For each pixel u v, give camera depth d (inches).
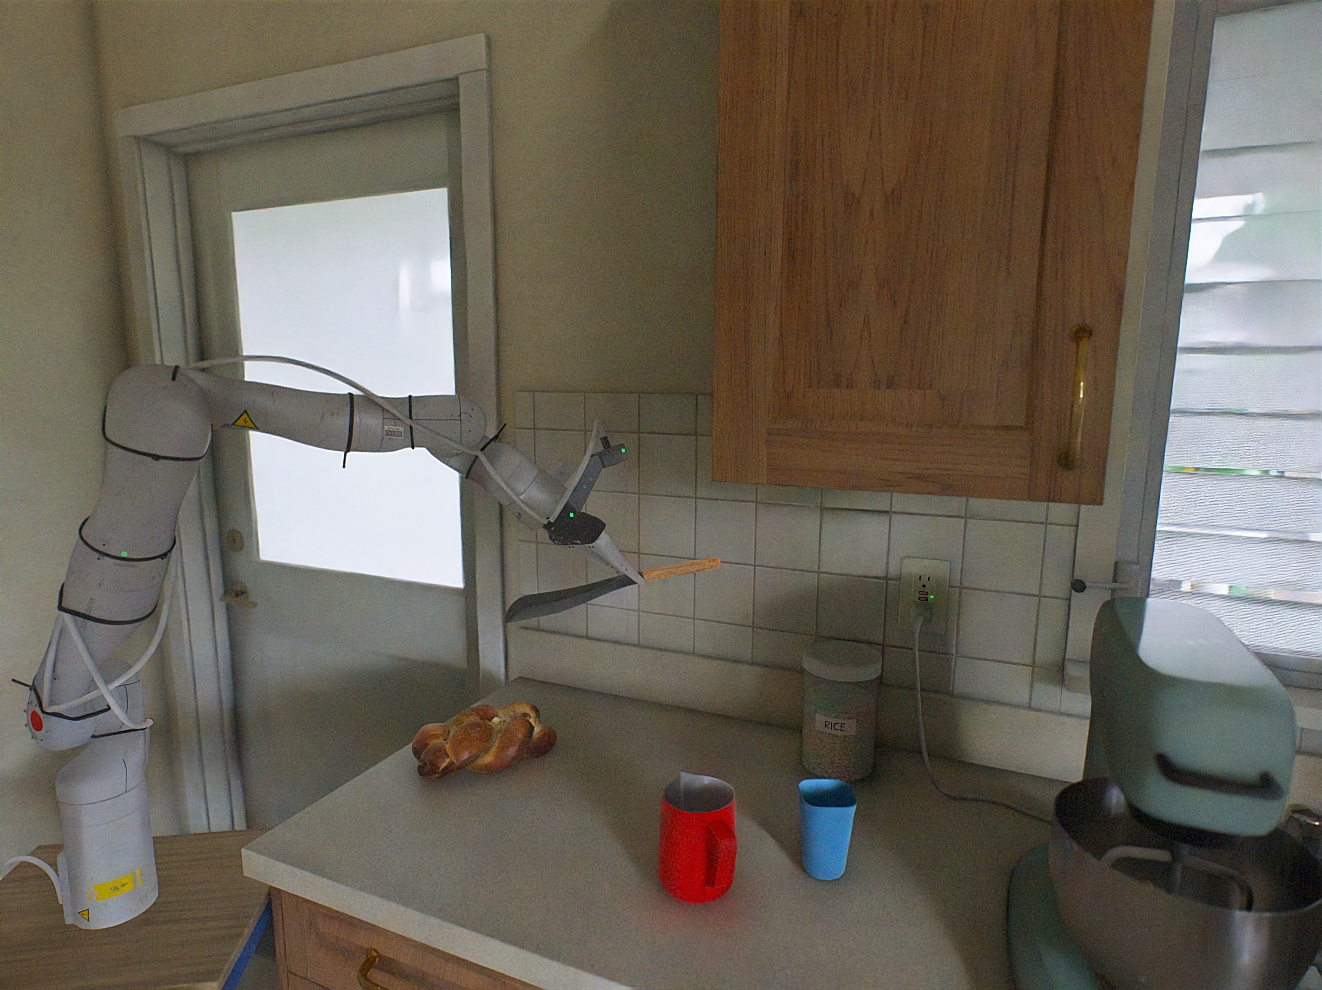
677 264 49.78
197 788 78.26
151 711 77.94
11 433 65.14
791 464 35.57
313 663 75.09
